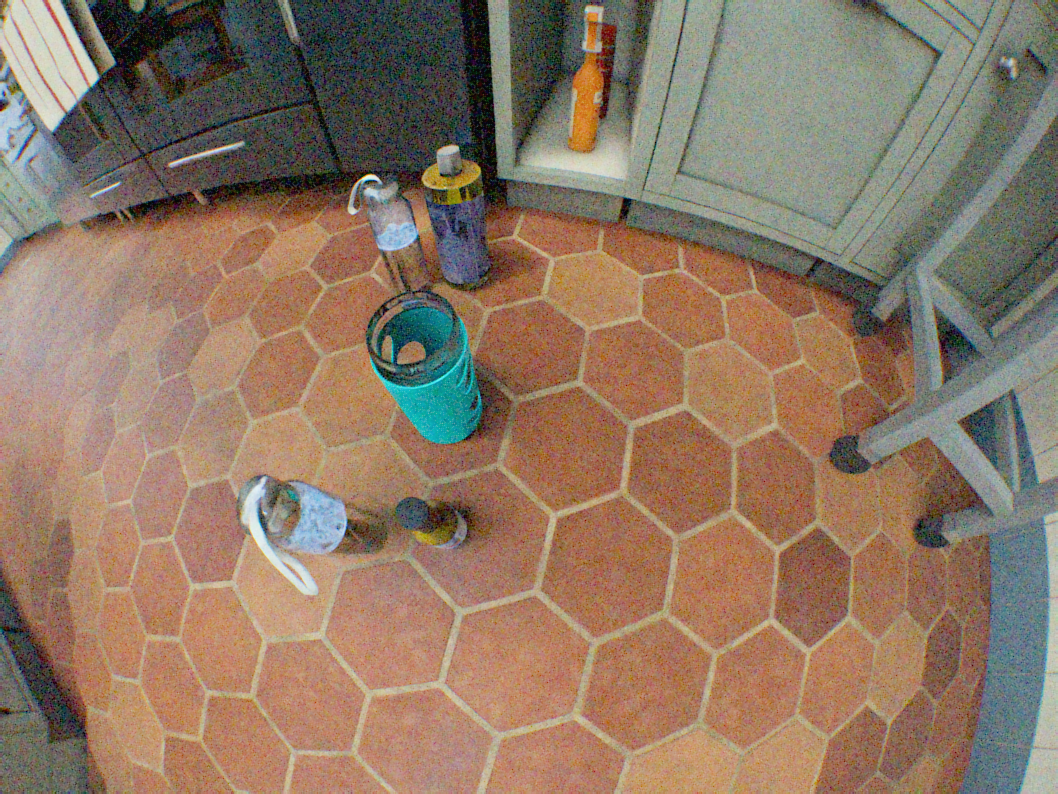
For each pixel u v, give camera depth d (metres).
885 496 0.388
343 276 0.619
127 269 0.747
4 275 1.298
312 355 0.539
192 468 0.449
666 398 0.488
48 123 0.281
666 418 0.474
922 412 0.255
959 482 0.369
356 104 0.446
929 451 0.410
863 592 0.326
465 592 0.381
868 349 0.521
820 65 0.246
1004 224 0.211
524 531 0.413
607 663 0.335
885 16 0.138
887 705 0.227
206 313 0.607
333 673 0.328
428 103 0.436
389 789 0.257
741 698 0.293
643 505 0.422
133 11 0.203
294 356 0.540
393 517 0.423
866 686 0.255
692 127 0.409
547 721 0.306
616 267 0.607
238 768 0.239
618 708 0.307
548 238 0.645
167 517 0.408
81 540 0.367
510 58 0.384
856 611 0.316
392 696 0.319
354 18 0.314
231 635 0.337
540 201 0.670
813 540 0.376
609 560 0.393
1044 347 0.091
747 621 0.340
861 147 0.306
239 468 0.451
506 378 0.509
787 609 0.339
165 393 0.517
